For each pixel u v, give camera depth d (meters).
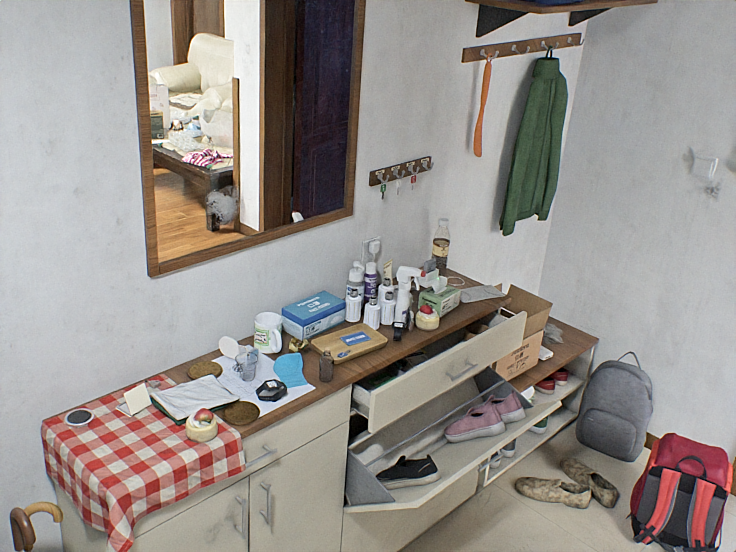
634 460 3.374
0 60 1.591
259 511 2.132
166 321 2.134
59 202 1.789
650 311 3.285
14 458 1.944
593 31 3.139
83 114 1.756
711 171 2.941
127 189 1.903
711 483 2.774
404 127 2.563
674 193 3.075
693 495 2.800
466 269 3.149
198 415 1.898
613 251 3.335
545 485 3.115
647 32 2.984
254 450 2.025
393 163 2.587
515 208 3.080
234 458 1.935
